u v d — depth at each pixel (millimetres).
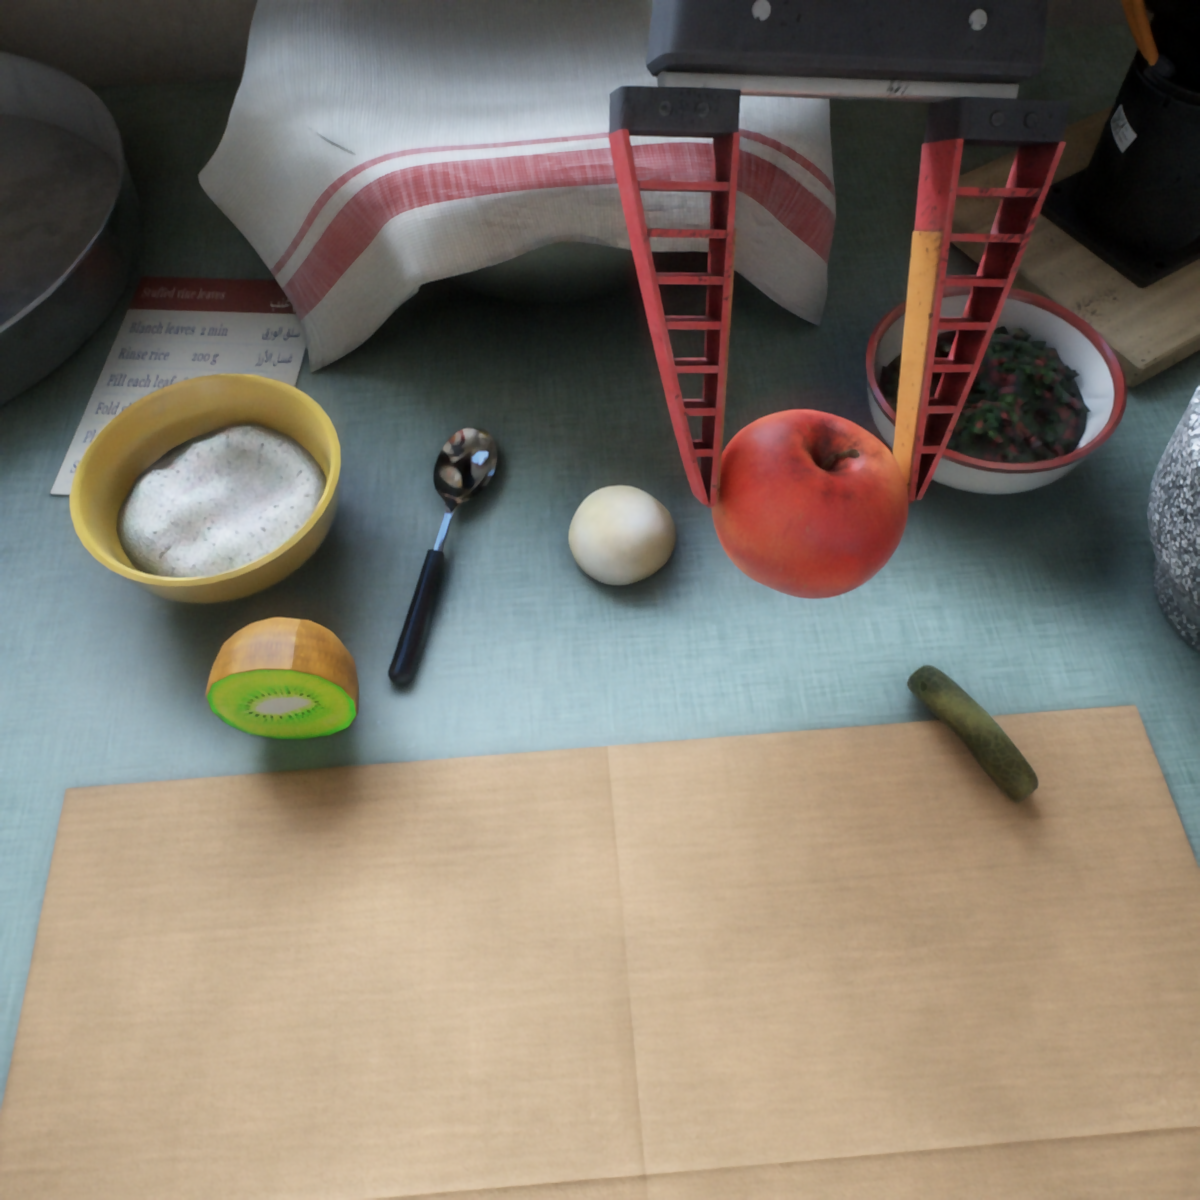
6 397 530
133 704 441
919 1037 363
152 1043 367
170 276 581
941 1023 365
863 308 557
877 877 392
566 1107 353
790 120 455
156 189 621
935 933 381
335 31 491
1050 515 483
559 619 459
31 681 448
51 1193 343
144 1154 348
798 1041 363
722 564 473
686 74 329
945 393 382
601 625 457
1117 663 442
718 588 466
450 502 485
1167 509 408
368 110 463
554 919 386
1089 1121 348
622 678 443
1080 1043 361
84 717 438
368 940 384
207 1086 359
